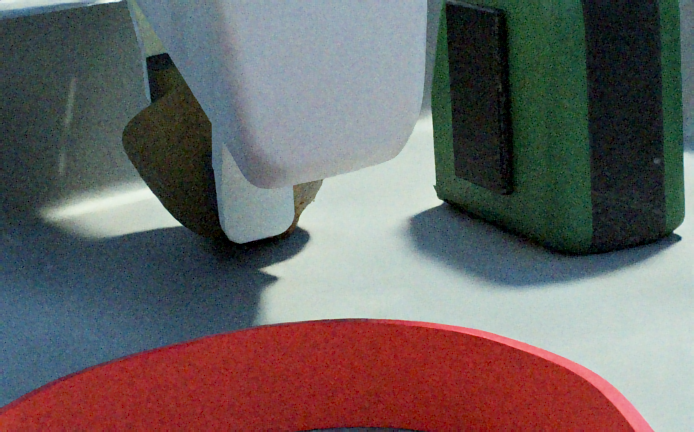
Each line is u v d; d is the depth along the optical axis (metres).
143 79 0.529
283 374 0.330
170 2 0.390
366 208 0.496
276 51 0.340
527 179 0.438
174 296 0.426
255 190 0.427
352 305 0.408
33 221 0.507
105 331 0.403
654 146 0.431
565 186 0.426
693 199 0.479
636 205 0.432
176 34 0.390
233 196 0.426
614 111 0.425
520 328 0.382
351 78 0.348
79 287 0.440
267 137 0.347
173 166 0.443
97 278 0.447
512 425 0.312
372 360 0.328
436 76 0.478
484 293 0.409
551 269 0.424
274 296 0.419
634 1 0.422
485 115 0.446
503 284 0.415
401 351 0.325
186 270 0.448
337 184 0.528
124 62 0.524
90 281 0.444
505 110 0.440
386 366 0.327
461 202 0.475
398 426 0.329
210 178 0.433
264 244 0.467
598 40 0.420
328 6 0.341
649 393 0.338
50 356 0.388
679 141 0.437
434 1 0.599
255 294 0.422
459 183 0.474
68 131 0.515
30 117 0.507
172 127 0.442
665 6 0.428
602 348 0.365
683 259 0.424
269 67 0.341
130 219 0.505
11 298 0.435
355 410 0.331
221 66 0.343
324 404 0.331
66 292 0.436
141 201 0.525
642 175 0.431
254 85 0.341
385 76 0.350
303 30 0.340
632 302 0.394
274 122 0.346
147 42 0.477
